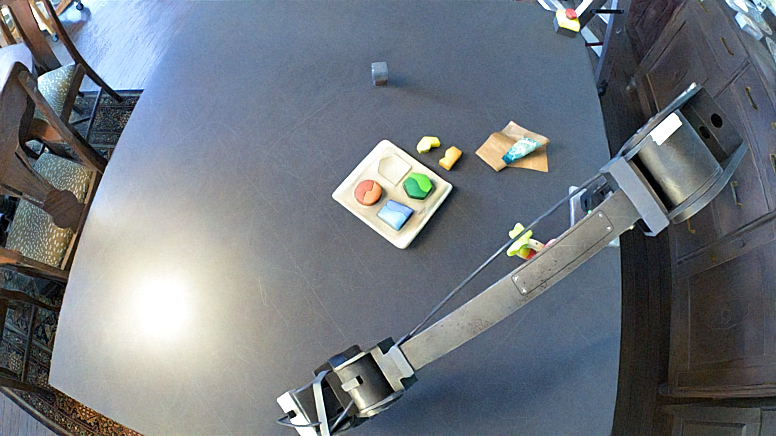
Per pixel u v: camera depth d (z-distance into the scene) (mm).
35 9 1681
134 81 1811
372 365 393
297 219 751
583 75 914
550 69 914
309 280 707
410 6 994
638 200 258
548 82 895
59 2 2004
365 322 680
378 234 741
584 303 689
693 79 1180
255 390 630
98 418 1158
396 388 375
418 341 364
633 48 1795
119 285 692
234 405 618
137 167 797
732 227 942
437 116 842
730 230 952
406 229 733
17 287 1345
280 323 677
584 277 709
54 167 1058
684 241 1234
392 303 693
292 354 657
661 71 1434
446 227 747
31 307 1312
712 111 251
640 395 1226
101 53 1939
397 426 612
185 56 930
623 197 270
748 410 694
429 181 752
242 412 613
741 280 862
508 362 652
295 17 976
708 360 945
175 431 590
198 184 779
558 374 640
